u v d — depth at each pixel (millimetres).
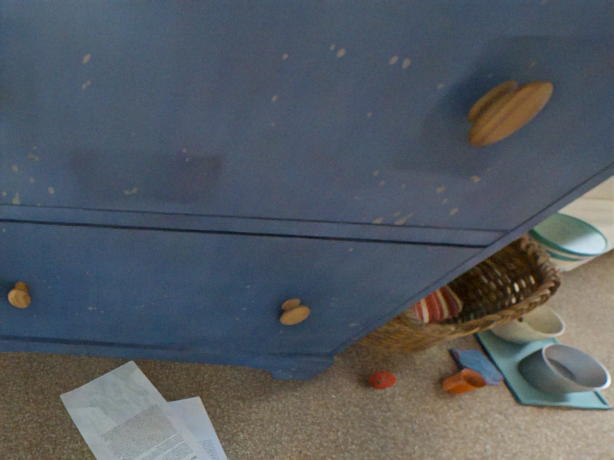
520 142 255
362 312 451
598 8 191
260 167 286
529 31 201
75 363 647
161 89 241
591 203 645
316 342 525
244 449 565
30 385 623
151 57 225
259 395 616
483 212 308
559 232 622
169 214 336
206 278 414
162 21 209
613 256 811
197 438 573
